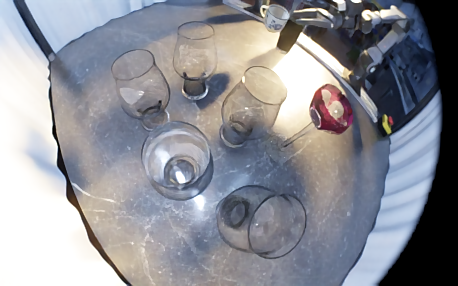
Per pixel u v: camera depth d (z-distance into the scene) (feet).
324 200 0.750
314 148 0.977
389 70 1.926
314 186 0.824
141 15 2.119
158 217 0.808
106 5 1.915
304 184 0.846
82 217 1.102
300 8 3.294
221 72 1.390
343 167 0.851
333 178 0.823
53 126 1.425
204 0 2.417
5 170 0.386
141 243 0.714
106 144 1.056
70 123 1.151
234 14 2.086
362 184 0.714
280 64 1.468
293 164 0.933
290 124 1.099
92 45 1.757
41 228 0.397
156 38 1.714
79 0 1.519
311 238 0.618
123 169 0.964
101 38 1.830
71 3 1.490
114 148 1.040
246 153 1.002
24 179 0.509
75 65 1.563
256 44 1.645
